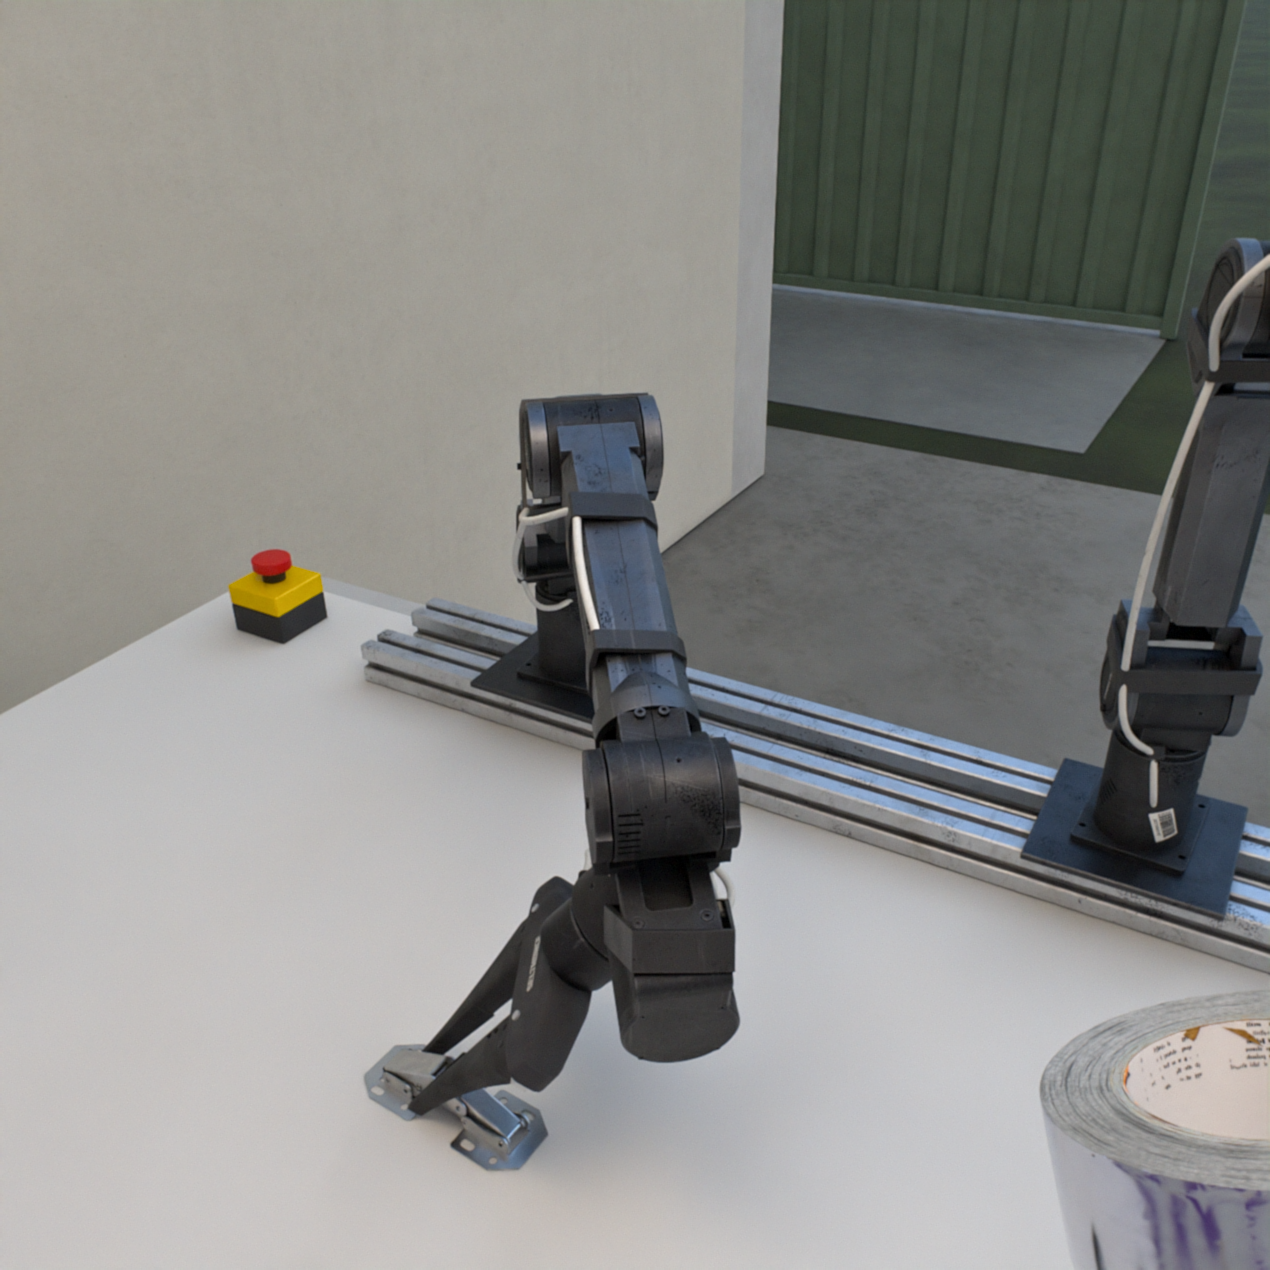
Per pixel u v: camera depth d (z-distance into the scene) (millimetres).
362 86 1932
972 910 894
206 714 1138
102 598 1741
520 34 2237
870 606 2997
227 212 1766
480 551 2530
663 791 563
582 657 1077
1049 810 921
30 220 1511
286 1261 660
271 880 932
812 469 3791
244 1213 686
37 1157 719
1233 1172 294
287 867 945
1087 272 5029
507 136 2276
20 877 939
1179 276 4844
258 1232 675
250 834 982
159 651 1242
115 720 1131
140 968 853
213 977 844
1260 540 3301
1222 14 4428
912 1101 747
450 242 2209
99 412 1662
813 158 5423
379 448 2178
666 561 3232
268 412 1928
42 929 888
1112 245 4955
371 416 2139
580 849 960
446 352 2275
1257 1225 286
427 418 2274
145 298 1681
